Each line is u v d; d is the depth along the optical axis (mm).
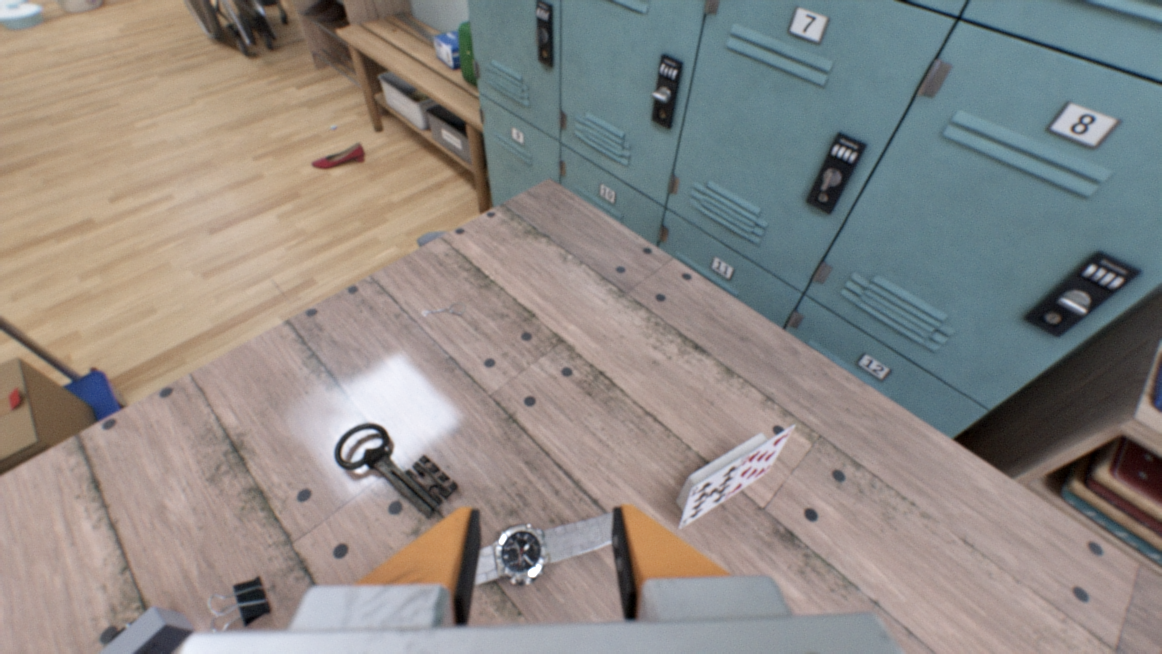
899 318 901
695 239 1181
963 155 700
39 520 454
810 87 805
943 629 423
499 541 444
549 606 426
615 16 1009
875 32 699
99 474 484
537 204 768
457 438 520
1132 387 787
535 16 1175
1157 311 906
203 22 3138
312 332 601
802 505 487
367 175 2280
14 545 440
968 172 707
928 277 827
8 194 2126
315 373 565
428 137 2211
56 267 1864
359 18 2258
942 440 536
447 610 85
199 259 1912
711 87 936
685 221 1174
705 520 475
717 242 1135
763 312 1145
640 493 490
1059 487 912
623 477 500
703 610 83
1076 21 552
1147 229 599
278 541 451
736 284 1161
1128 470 824
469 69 1834
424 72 1966
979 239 741
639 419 541
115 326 1699
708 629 67
